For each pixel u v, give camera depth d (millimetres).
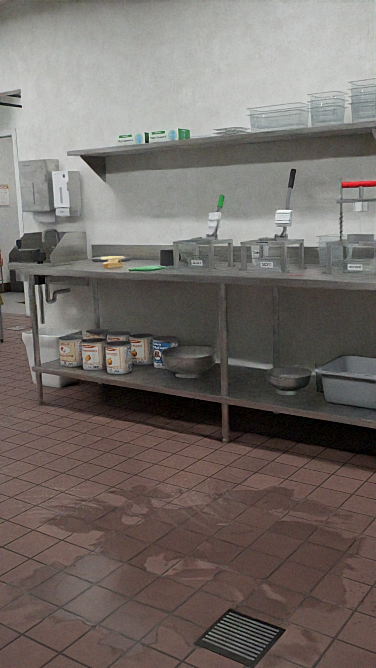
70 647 1938
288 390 3459
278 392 3520
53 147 4777
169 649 1916
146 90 4235
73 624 2045
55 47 4603
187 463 3290
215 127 3998
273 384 3464
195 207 4179
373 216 3548
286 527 2612
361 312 3680
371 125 3192
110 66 4363
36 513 2801
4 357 5800
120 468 3254
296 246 3809
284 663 1842
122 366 4026
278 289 3875
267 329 4038
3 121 7694
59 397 4514
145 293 4530
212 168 4060
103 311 4780
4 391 4708
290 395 3477
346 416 3111
